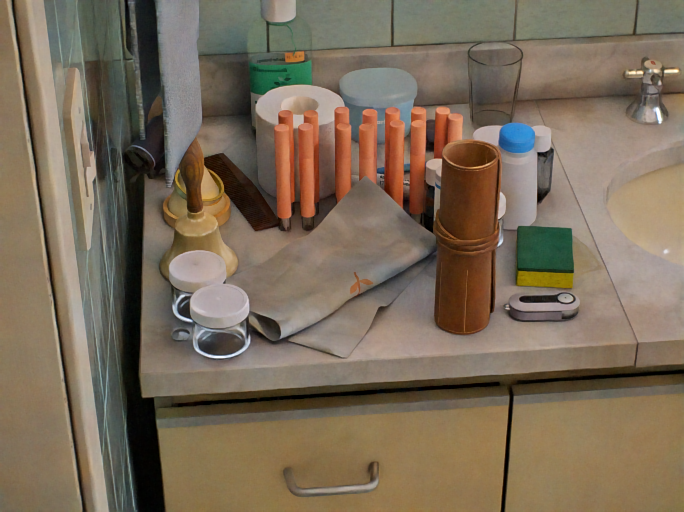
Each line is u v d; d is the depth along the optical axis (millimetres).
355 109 1742
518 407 1520
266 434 1507
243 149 1762
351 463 1541
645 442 1565
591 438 1554
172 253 1540
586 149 1758
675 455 1580
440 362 1438
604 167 1724
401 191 1596
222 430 1499
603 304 1501
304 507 1569
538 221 1629
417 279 1538
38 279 997
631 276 1541
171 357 1432
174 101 1288
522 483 1581
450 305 1445
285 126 1551
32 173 952
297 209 1651
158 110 1815
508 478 1574
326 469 1542
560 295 1484
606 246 1588
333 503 1570
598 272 1548
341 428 1513
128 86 1818
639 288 1523
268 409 1494
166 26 1247
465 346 1444
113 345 1382
